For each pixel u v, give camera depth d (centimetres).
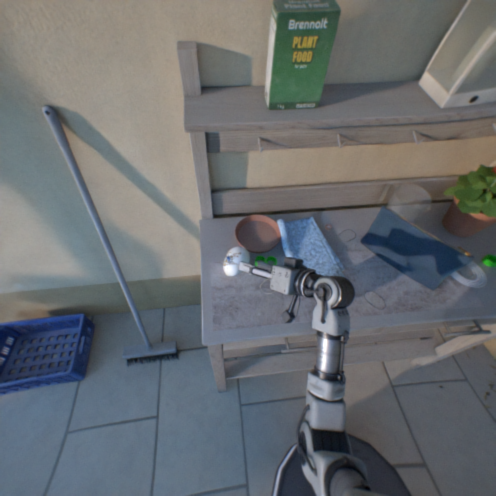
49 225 110.0
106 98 75.4
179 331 171.2
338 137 87.6
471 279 98.3
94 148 86.4
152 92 75.4
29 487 134.3
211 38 67.4
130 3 61.7
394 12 68.8
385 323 88.1
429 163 107.4
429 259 87.2
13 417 146.8
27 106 75.5
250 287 92.9
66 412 147.1
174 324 173.5
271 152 94.7
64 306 161.9
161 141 87.0
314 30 57.6
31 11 62.8
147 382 155.4
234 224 108.5
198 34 66.5
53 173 91.8
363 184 107.5
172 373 158.1
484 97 71.7
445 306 91.8
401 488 115.3
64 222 109.7
